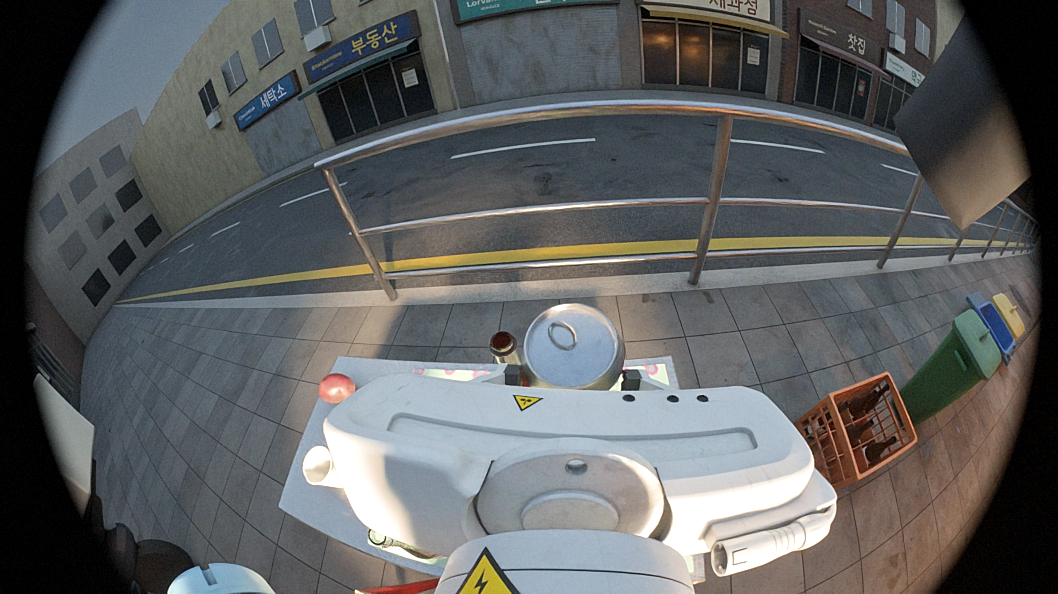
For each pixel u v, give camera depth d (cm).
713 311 131.7
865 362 84.3
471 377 56.2
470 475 7.3
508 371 17.4
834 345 97.9
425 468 6.8
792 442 7.1
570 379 15.9
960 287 73.8
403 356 139.7
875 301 105.5
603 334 17.2
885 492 39.8
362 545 31.6
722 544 5.1
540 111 96.3
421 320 157.2
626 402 11.9
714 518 6.0
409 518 7.3
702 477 6.8
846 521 42.6
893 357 77.7
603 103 92.8
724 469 6.9
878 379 58.4
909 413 50.3
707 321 128.1
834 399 65.4
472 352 136.8
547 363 16.8
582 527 7.1
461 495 6.8
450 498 6.9
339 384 51.2
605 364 16.0
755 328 118.6
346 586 56.1
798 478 5.6
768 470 6.3
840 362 90.5
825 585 29.0
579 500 7.0
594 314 18.2
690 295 142.1
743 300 132.6
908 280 104.9
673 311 136.5
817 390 86.3
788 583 37.6
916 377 50.6
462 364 59.3
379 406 10.6
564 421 10.7
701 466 7.3
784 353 104.6
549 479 7.3
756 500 5.7
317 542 68.1
